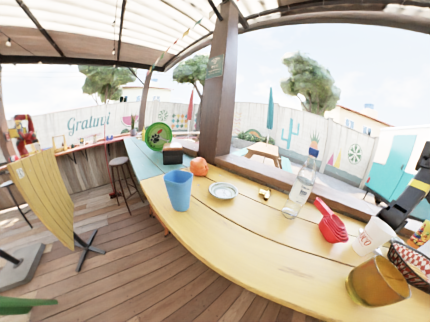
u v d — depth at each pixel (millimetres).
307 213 239
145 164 523
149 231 932
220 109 517
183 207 256
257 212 282
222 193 358
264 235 197
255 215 270
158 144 758
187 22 472
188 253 790
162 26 455
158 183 378
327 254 74
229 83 500
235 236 203
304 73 2682
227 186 392
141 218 1080
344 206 159
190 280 479
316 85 2840
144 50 859
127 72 3431
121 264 369
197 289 396
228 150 674
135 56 939
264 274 96
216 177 482
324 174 3222
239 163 530
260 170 466
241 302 265
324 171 3242
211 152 608
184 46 1032
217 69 452
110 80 3240
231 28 304
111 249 449
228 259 143
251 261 133
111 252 418
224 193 358
